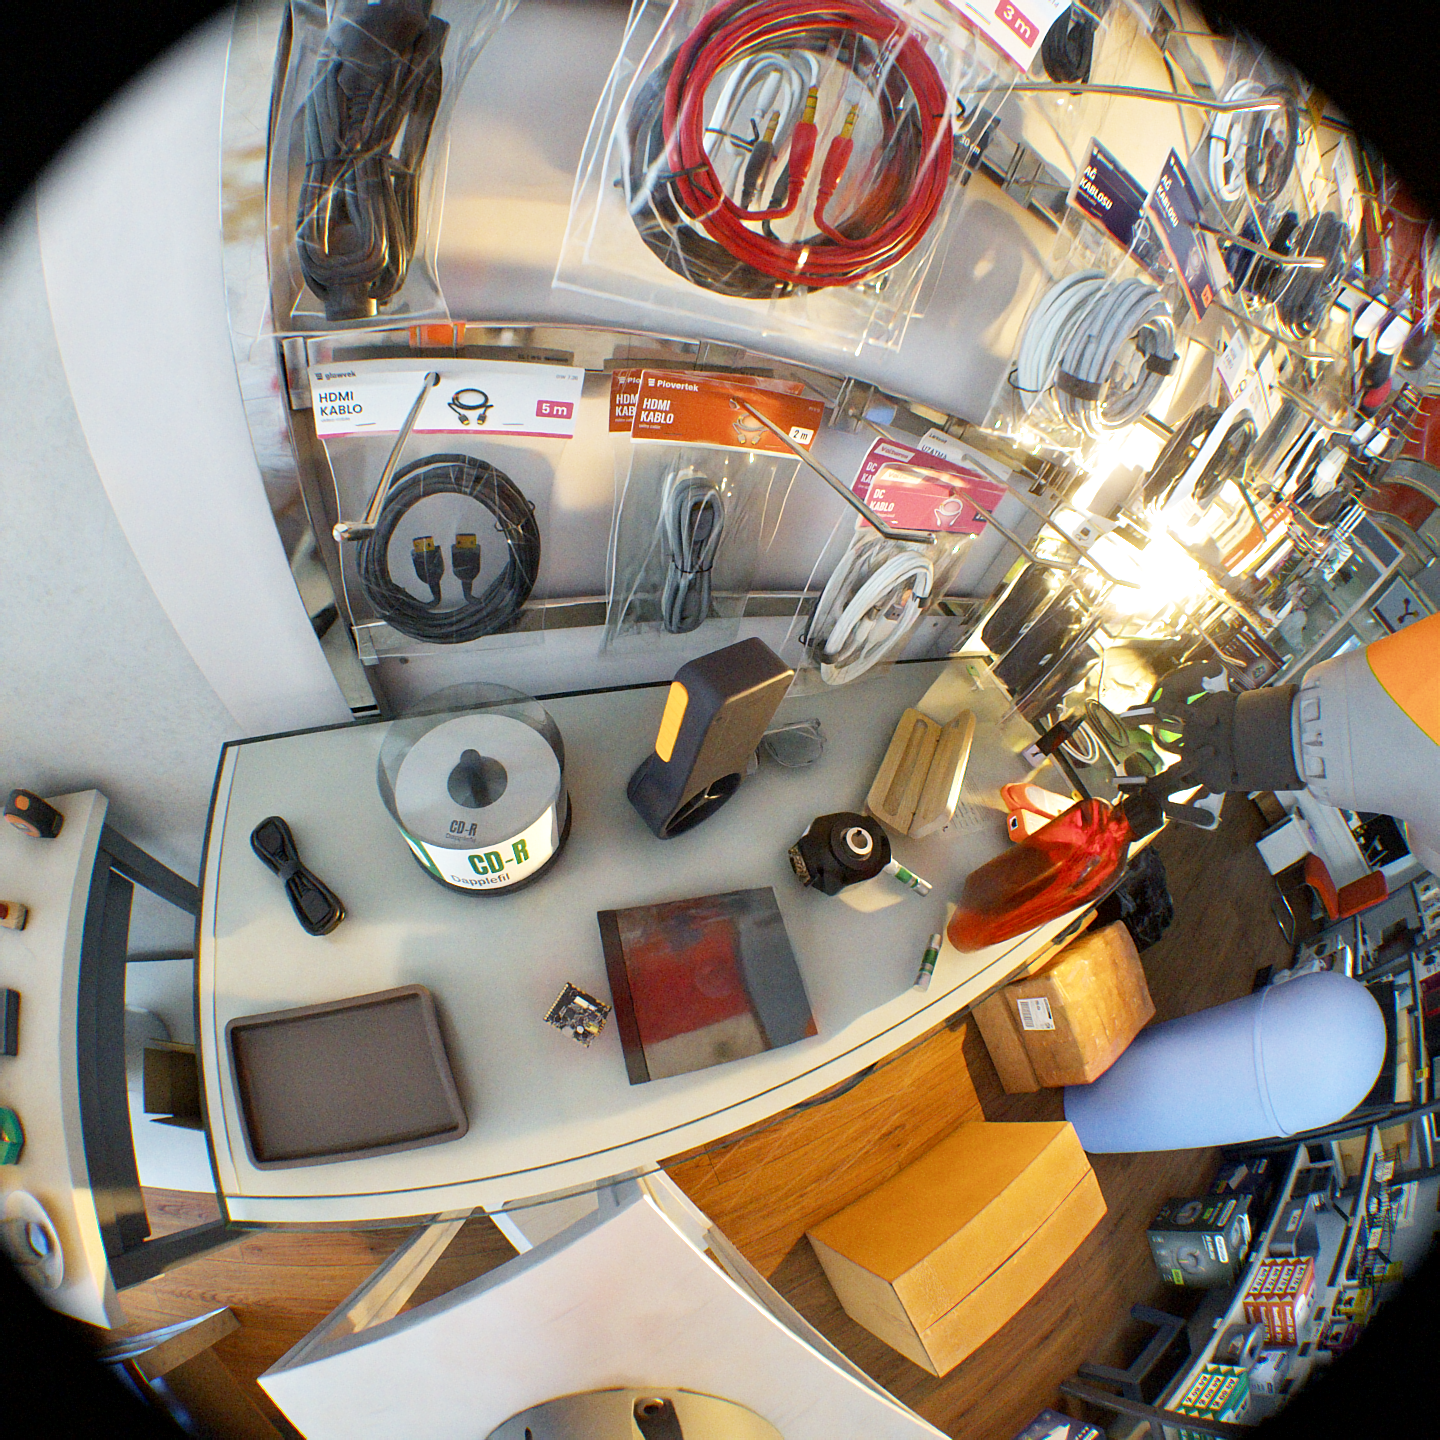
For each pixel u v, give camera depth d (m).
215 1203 0.433
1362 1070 0.325
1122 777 0.332
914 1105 1.096
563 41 0.075
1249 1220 0.574
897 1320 0.485
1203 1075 0.726
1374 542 0.955
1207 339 0.301
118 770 0.305
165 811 0.387
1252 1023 0.676
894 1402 0.163
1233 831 2.495
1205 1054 0.760
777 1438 0.110
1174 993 1.499
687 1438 0.097
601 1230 0.220
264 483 0.193
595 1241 0.213
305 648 0.326
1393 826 1.586
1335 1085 0.365
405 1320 0.142
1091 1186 0.642
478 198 0.141
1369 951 1.230
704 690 0.249
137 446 0.137
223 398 0.155
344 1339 0.114
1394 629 2.053
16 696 0.167
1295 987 0.618
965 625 0.636
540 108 0.107
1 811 0.190
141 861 0.360
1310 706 0.160
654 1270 0.207
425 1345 0.124
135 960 0.630
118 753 0.293
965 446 0.343
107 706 0.253
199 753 0.360
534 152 0.129
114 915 0.302
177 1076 0.456
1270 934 1.932
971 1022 1.290
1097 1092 1.038
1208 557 0.835
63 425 0.093
